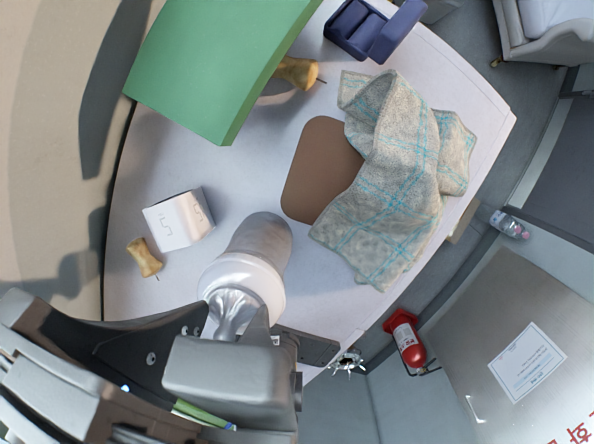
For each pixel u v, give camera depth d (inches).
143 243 10.59
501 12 22.53
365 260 10.07
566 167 27.95
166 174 9.91
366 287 11.59
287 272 11.42
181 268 11.69
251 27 4.86
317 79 7.71
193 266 11.59
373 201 7.61
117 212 10.71
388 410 42.67
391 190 7.30
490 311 29.51
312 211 10.18
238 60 5.20
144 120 9.01
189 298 12.42
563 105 29.99
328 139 9.09
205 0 4.52
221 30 4.88
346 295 11.81
